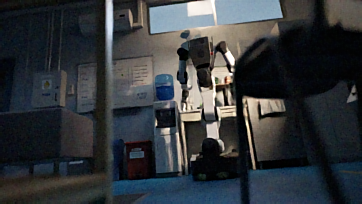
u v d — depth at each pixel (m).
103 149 0.637
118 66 3.546
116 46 3.657
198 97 3.322
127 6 3.838
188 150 3.138
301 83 0.881
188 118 2.769
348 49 0.606
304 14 3.524
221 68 3.406
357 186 1.049
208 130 2.305
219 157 1.917
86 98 3.452
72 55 3.682
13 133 1.941
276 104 2.686
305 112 0.477
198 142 3.155
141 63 3.526
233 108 2.751
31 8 3.997
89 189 0.523
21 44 3.819
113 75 3.513
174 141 2.826
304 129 0.462
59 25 3.854
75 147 2.151
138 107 3.335
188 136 3.188
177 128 2.868
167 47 3.575
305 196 0.932
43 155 1.890
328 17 3.183
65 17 3.886
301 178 1.506
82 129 2.331
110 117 0.684
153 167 3.119
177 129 2.865
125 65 3.540
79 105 3.432
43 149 1.901
